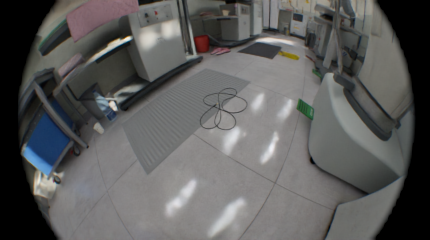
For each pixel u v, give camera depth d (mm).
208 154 521
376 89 141
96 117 766
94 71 726
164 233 284
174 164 496
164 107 766
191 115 689
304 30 2561
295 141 508
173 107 757
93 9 218
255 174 435
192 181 440
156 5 579
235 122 625
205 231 298
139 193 396
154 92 944
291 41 2305
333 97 321
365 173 173
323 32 1144
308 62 1241
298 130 549
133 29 571
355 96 255
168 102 800
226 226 307
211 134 594
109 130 684
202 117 668
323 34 1149
